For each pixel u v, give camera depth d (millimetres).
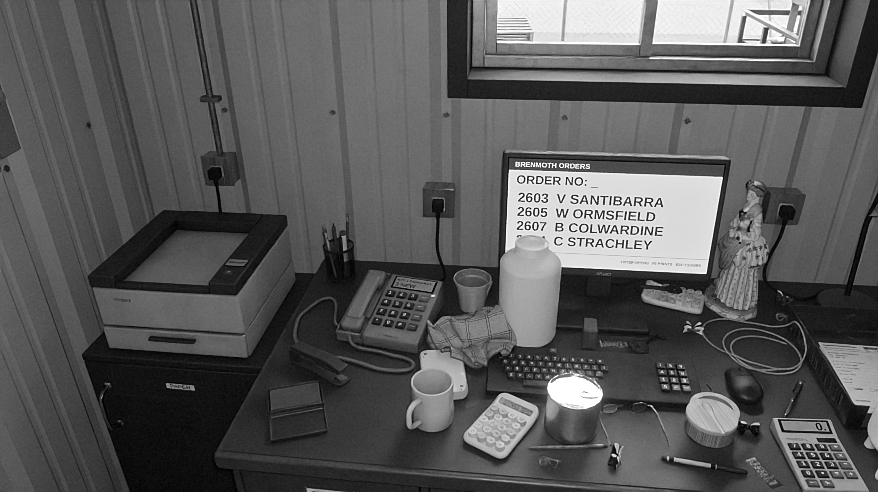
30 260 1450
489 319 1439
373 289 1568
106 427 1781
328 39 1635
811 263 1736
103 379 1639
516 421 1251
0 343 1377
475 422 1248
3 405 1387
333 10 1588
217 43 1675
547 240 1525
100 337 1670
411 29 1577
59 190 1540
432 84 1640
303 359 1441
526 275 1377
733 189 1666
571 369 1369
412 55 1606
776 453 1184
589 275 1548
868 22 1440
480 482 1151
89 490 1701
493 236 1817
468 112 1657
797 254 1730
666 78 1597
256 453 1205
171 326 1559
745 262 1502
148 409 1670
